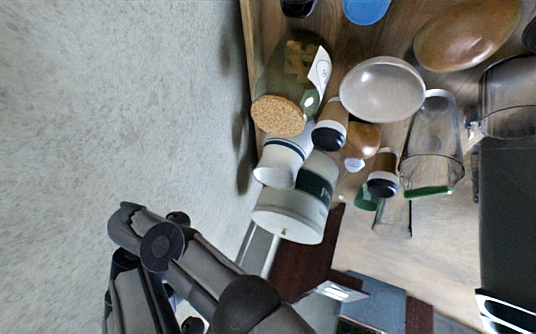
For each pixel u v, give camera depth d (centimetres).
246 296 8.0
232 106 54.8
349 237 356.2
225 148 57.6
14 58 18.5
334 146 52.3
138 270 10.4
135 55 27.3
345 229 337.8
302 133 57.3
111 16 23.6
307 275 245.2
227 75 48.6
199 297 8.4
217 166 56.2
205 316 8.4
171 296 14.7
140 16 26.5
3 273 22.2
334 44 46.6
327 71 45.4
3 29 18.0
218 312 8.0
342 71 50.5
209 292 8.4
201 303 8.3
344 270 510.5
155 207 38.6
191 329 14.9
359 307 460.0
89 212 27.3
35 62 19.4
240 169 72.4
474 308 415.2
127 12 25.0
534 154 121.2
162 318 8.6
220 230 71.1
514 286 99.8
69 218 25.3
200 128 44.4
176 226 9.4
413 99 45.3
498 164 124.7
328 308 499.1
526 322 112.7
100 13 22.6
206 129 46.6
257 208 69.7
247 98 61.9
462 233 246.6
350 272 490.6
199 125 43.8
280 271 247.5
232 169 66.0
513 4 32.1
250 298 8.0
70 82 21.8
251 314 7.7
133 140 30.4
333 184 75.2
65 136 22.6
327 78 45.9
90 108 24.1
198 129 43.9
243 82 56.9
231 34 45.7
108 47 24.1
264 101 40.4
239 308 7.9
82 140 24.2
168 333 8.3
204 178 51.7
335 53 48.0
